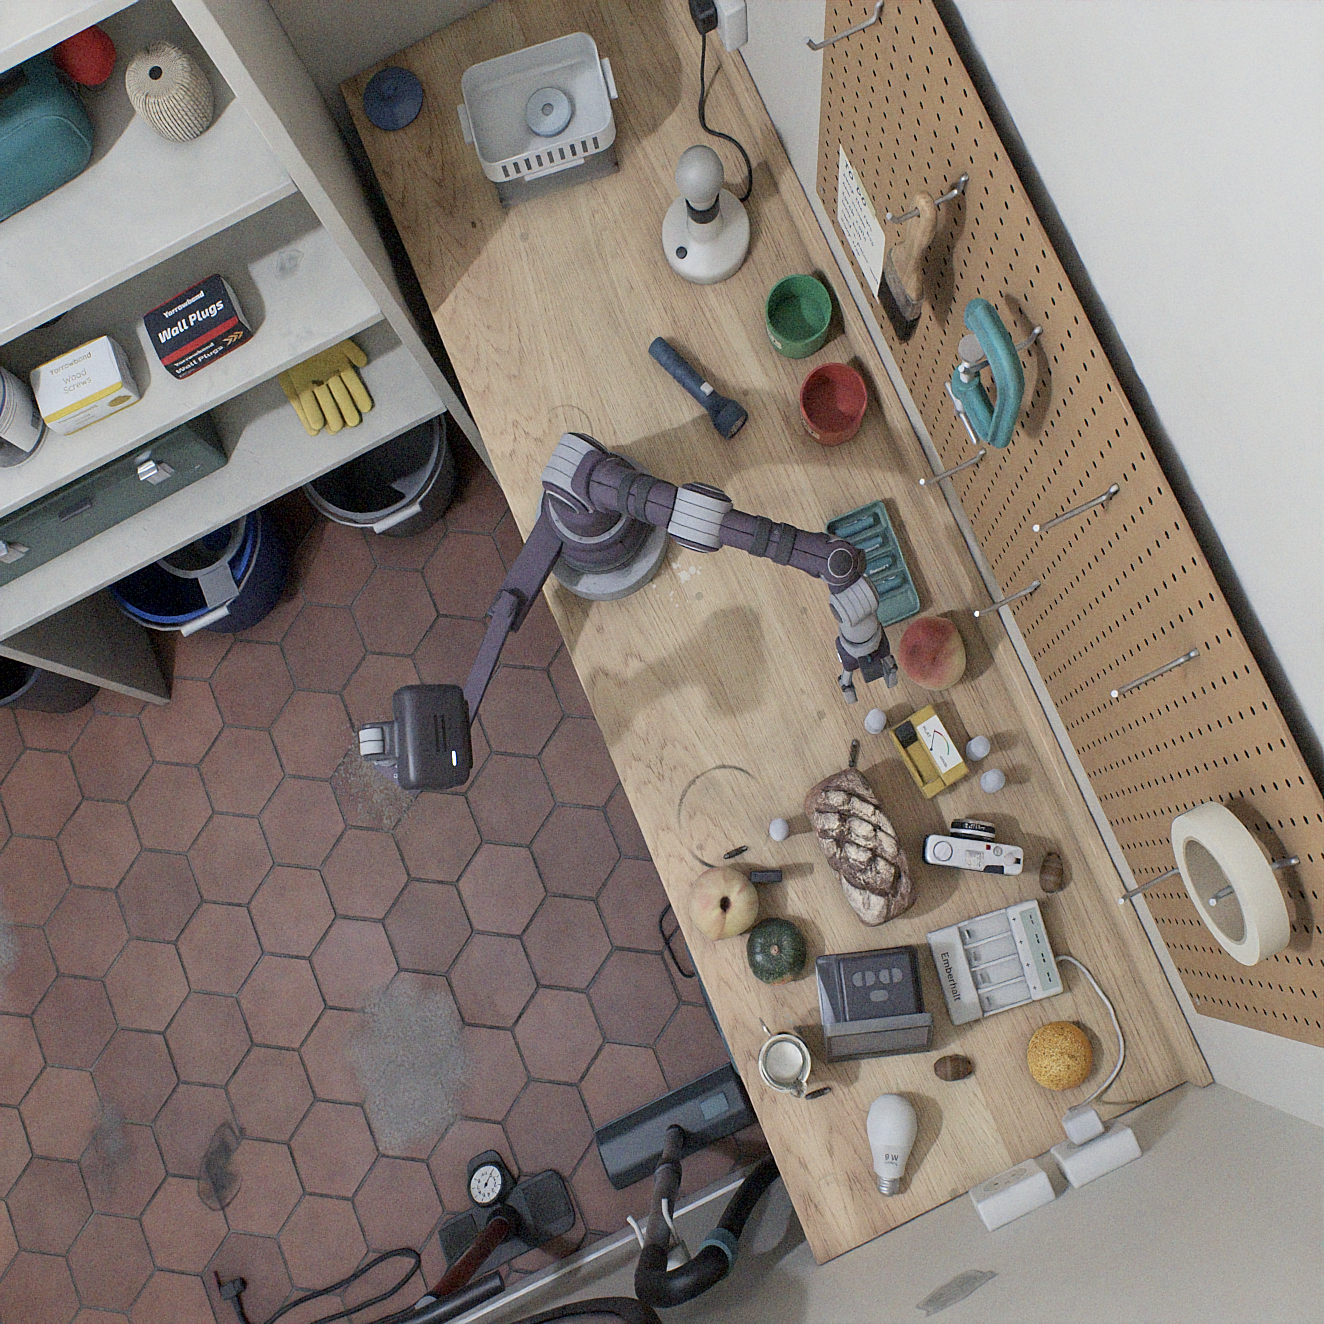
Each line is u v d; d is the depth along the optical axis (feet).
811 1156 5.648
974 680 5.844
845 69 4.378
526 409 6.178
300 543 9.302
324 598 9.230
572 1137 8.625
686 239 6.086
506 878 8.873
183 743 9.183
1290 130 2.320
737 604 5.977
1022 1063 5.623
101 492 6.736
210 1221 8.753
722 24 5.750
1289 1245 3.596
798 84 5.359
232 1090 8.852
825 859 5.801
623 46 6.368
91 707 9.272
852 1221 5.601
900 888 5.479
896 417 5.822
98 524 7.010
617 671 5.985
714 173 5.576
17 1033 9.023
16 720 9.315
